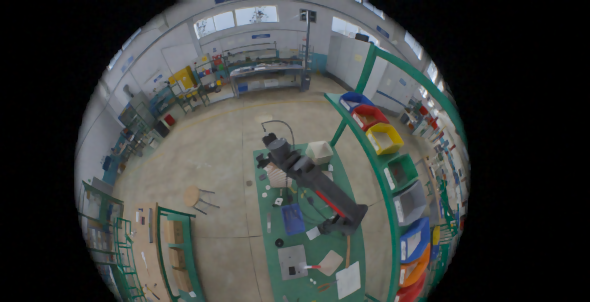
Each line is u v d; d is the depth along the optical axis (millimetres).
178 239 1126
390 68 864
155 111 3292
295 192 773
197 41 1511
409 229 157
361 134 335
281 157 329
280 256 595
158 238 694
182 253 1097
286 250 609
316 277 518
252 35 2040
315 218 693
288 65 2236
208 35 1467
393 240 180
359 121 342
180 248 1162
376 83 1632
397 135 255
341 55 2205
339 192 278
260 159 452
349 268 506
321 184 287
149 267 452
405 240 138
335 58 2618
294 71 2326
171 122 2753
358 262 511
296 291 484
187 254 1132
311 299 437
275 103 2598
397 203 202
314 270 544
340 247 589
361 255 531
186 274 941
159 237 715
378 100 2142
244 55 2908
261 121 2304
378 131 313
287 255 595
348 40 1314
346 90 3154
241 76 3546
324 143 723
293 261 575
